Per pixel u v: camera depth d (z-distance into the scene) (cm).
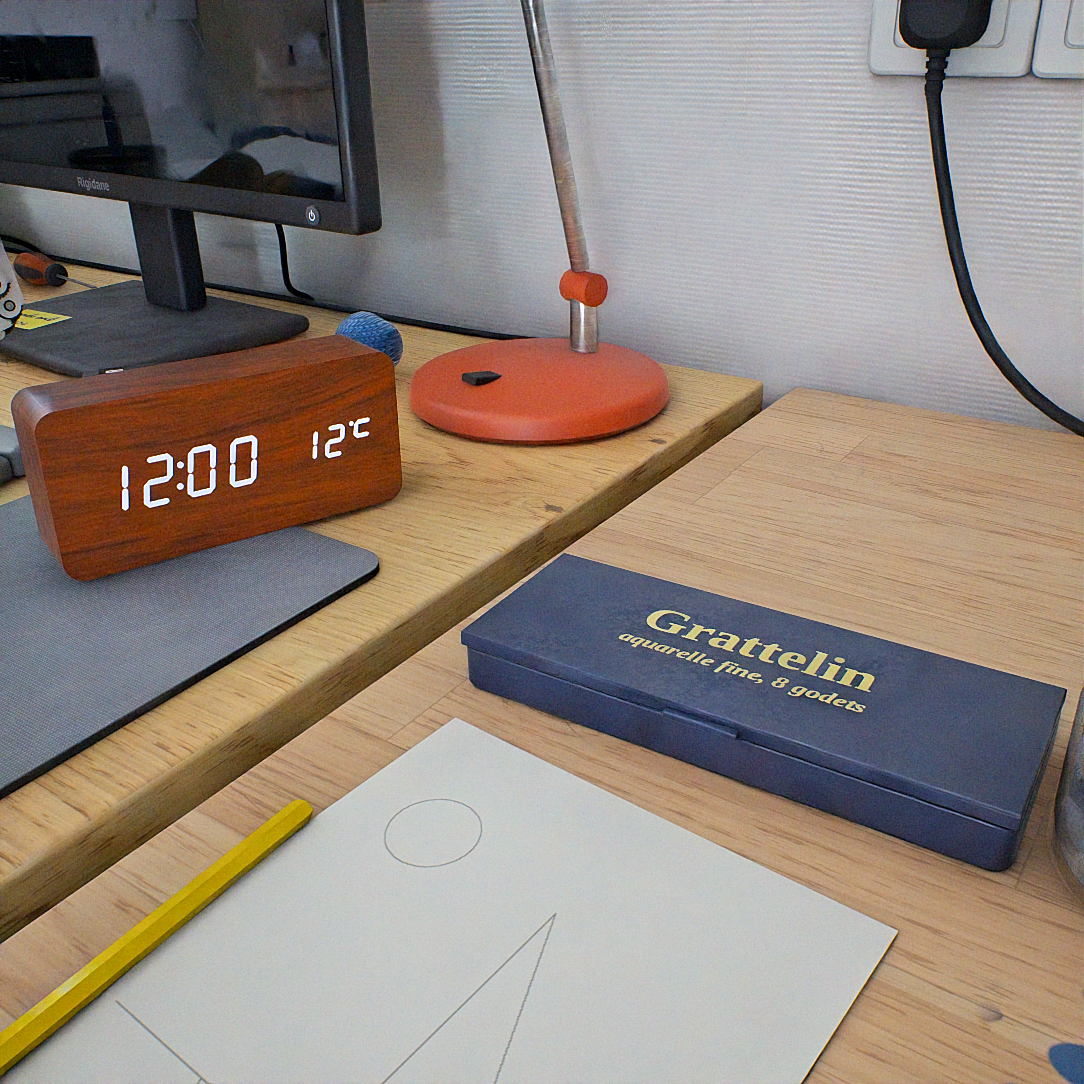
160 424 42.6
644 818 30.6
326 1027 24.6
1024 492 50.1
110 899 28.4
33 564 44.7
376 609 41.7
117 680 36.9
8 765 32.9
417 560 45.2
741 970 25.8
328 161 57.5
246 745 35.8
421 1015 24.9
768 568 44.0
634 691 32.8
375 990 25.5
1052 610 40.6
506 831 30.3
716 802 31.3
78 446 41.0
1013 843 28.1
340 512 48.7
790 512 48.7
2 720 35.0
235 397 44.0
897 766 29.2
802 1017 24.6
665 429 58.3
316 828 30.5
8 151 76.4
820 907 27.5
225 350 70.8
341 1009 25.1
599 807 31.1
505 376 59.4
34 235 105.6
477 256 76.0
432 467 54.2
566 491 51.3
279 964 26.3
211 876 28.0
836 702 31.8
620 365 61.6
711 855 29.3
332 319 79.9
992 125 54.5
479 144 72.3
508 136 70.8
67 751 33.6
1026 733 30.4
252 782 32.5
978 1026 24.4
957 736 30.3
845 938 26.6
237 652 38.6
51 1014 24.4
